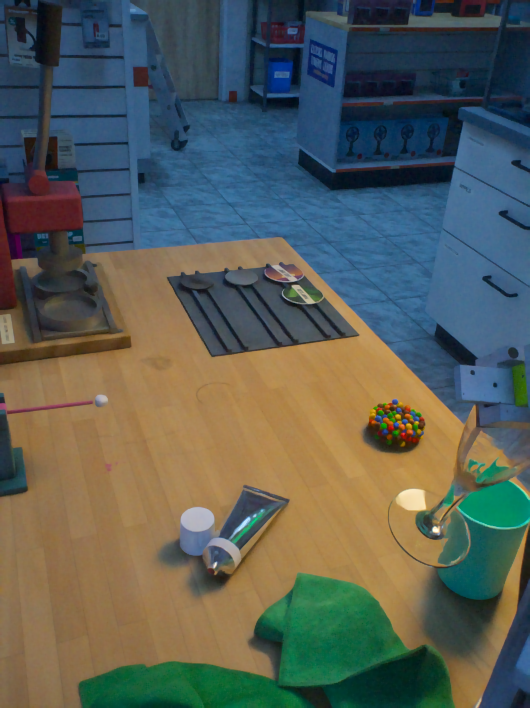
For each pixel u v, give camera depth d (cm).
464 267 257.7
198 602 66.6
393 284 333.6
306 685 58.7
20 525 73.5
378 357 106.0
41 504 76.2
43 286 111.1
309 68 446.9
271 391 96.7
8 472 77.5
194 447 85.6
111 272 125.1
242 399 94.7
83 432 86.8
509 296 232.5
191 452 84.8
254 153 502.5
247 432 88.7
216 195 423.9
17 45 232.0
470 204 249.9
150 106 598.6
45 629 63.4
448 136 464.6
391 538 74.9
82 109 262.6
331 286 327.9
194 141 518.6
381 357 106.0
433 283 277.5
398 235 386.5
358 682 59.2
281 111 613.2
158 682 57.2
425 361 276.0
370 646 61.6
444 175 469.2
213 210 402.4
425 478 83.3
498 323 244.1
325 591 65.3
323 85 432.0
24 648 61.7
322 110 437.5
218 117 582.4
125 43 256.2
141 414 90.6
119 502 77.0
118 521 74.7
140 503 77.1
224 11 593.6
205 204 409.8
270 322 112.5
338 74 412.5
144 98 405.3
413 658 62.5
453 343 282.5
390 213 415.1
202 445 86.0
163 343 105.7
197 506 77.2
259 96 638.0
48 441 85.0
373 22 404.8
